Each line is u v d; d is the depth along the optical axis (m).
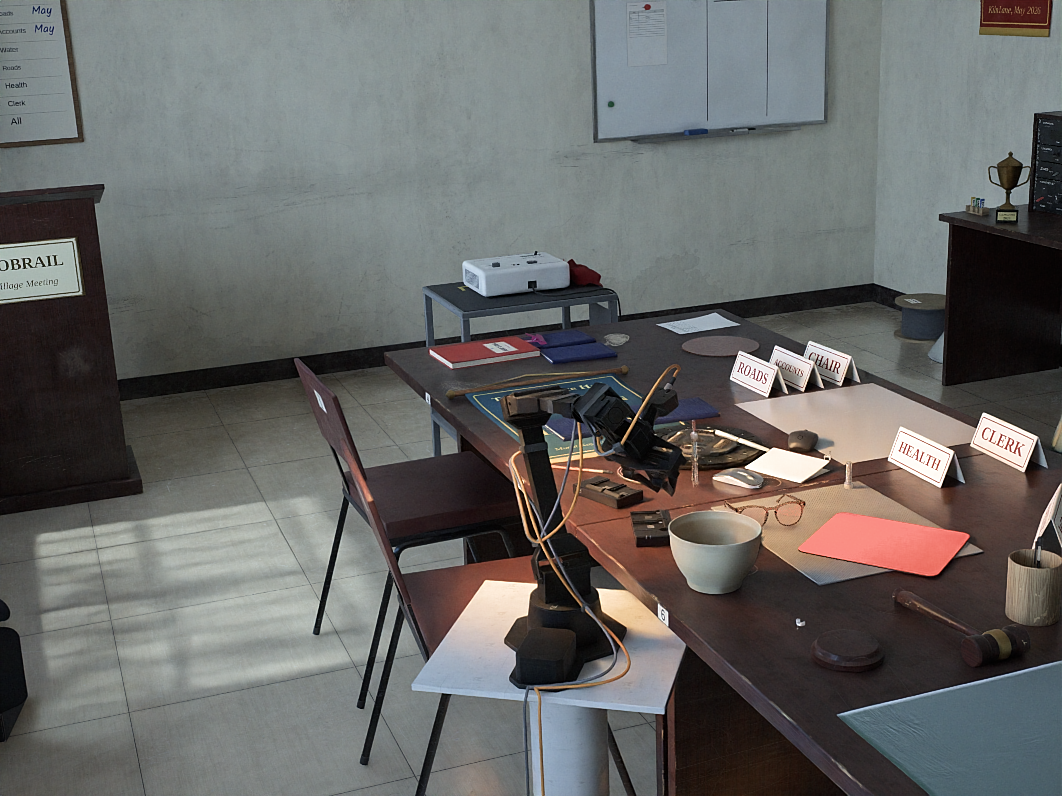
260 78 6.311
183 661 3.949
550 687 2.324
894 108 7.305
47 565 4.649
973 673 2.157
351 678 3.812
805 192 7.413
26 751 3.518
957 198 6.917
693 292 7.338
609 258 7.124
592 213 7.029
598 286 4.632
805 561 2.574
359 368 6.812
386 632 4.070
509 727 3.531
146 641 4.079
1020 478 2.943
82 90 6.070
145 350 6.446
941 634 2.285
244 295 6.537
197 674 3.871
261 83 6.318
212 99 6.263
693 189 7.186
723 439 3.181
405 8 6.452
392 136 6.583
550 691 2.339
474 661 2.453
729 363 3.875
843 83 7.325
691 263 7.290
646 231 7.156
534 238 6.957
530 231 6.940
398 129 6.584
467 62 6.615
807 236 7.486
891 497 2.869
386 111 6.543
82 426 5.154
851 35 7.269
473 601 2.687
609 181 7.016
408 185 6.670
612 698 2.310
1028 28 6.265
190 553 4.696
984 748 1.952
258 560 4.615
